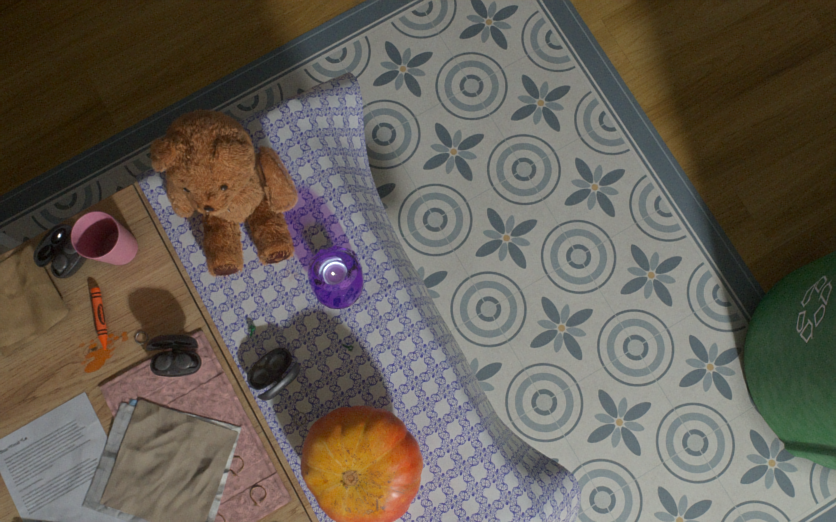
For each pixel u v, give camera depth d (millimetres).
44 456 1262
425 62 2183
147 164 2134
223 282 1312
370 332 1292
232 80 2177
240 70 2182
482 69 2178
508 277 2070
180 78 2181
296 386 1279
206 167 1098
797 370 1699
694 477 1973
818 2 2209
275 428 1268
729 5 2210
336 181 1341
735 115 2150
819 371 1599
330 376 1281
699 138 2138
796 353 1699
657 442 1990
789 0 2211
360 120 1454
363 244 1318
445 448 1255
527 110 2155
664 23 2201
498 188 2115
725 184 2114
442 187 2116
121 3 2223
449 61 2183
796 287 1813
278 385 1225
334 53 2189
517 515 1236
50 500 1250
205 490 1244
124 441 1258
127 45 2200
